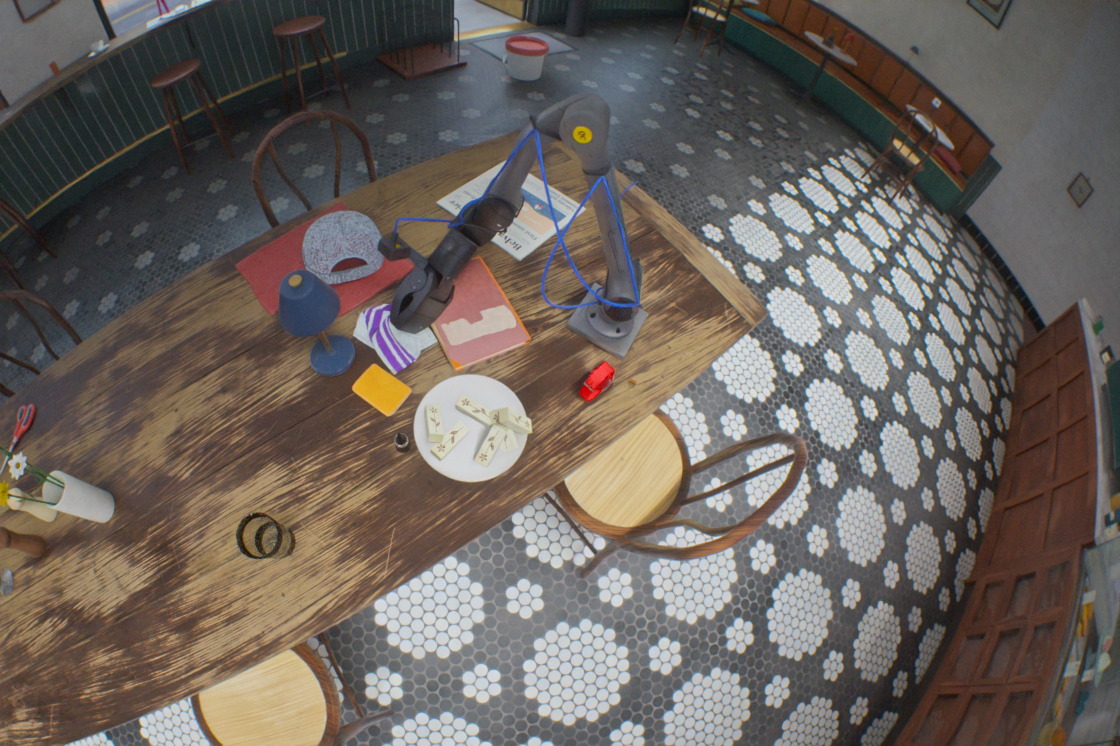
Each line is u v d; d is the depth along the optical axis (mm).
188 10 1674
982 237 2376
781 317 1857
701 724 1094
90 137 2074
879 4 2072
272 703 797
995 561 1049
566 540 1416
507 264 969
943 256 2263
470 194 1068
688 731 1087
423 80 2781
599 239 1013
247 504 722
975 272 2243
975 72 1550
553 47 3140
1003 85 1316
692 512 1449
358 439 783
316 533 705
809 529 1392
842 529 1379
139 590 634
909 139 2487
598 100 509
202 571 662
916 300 1989
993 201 2075
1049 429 1080
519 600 1326
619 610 1303
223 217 2122
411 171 1122
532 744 1103
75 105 1829
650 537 1413
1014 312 2079
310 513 721
